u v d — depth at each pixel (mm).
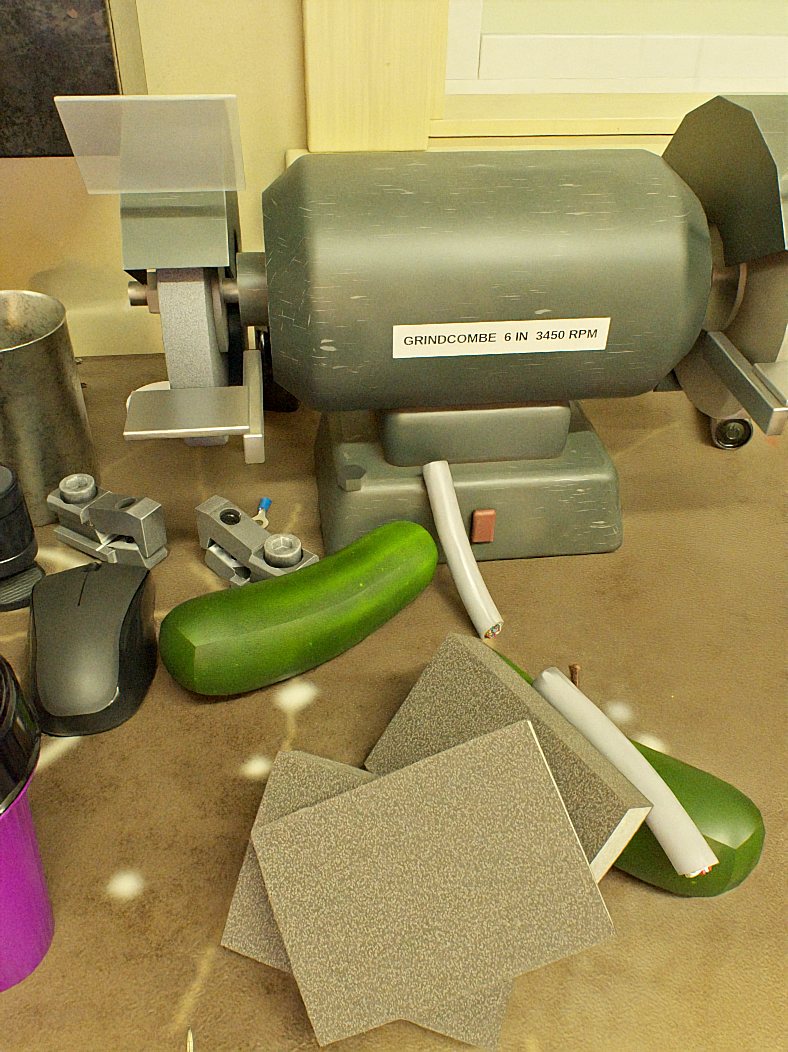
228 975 323
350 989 286
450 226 404
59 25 441
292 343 418
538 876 281
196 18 554
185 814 375
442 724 359
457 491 478
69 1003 314
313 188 404
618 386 457
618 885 353
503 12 643
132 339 678
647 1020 314
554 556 508
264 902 317
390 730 376
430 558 454
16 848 283
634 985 323
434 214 404
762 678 439
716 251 475
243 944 315
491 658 364
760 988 323
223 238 370
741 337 462
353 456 492
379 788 297
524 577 494
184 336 386
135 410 378
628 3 649
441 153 436
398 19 552
